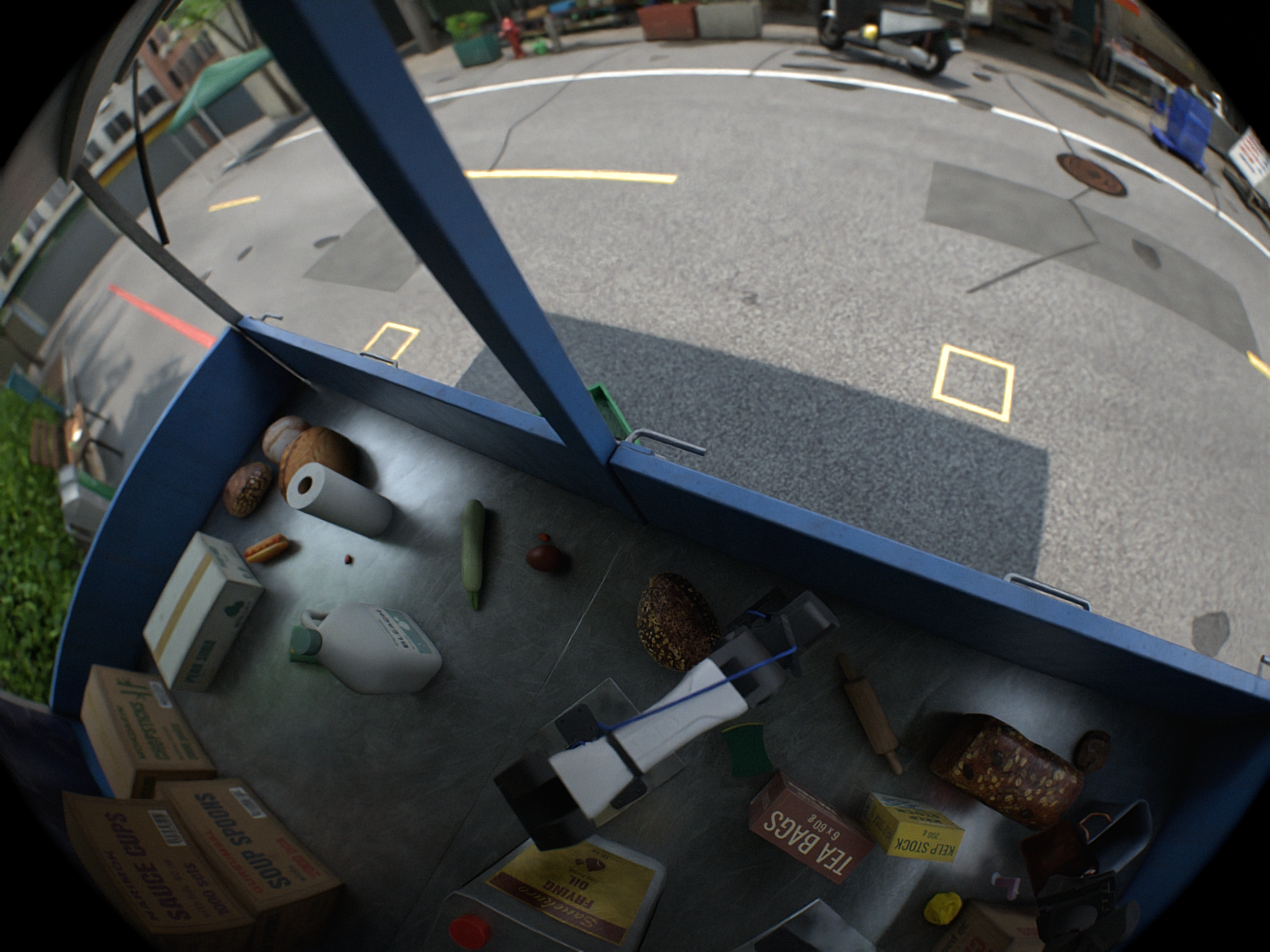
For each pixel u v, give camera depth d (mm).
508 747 754
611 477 657
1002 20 3826
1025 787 460
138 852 332
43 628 1464
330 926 593
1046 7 3836
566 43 5375
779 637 464
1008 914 382
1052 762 468
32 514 2267
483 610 885
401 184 228
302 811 739
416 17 6830
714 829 631
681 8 3998
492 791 720
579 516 936
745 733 674
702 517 655
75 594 783
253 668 922
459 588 916
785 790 550
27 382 2562
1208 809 257
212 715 881
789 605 496
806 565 643
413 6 6569
